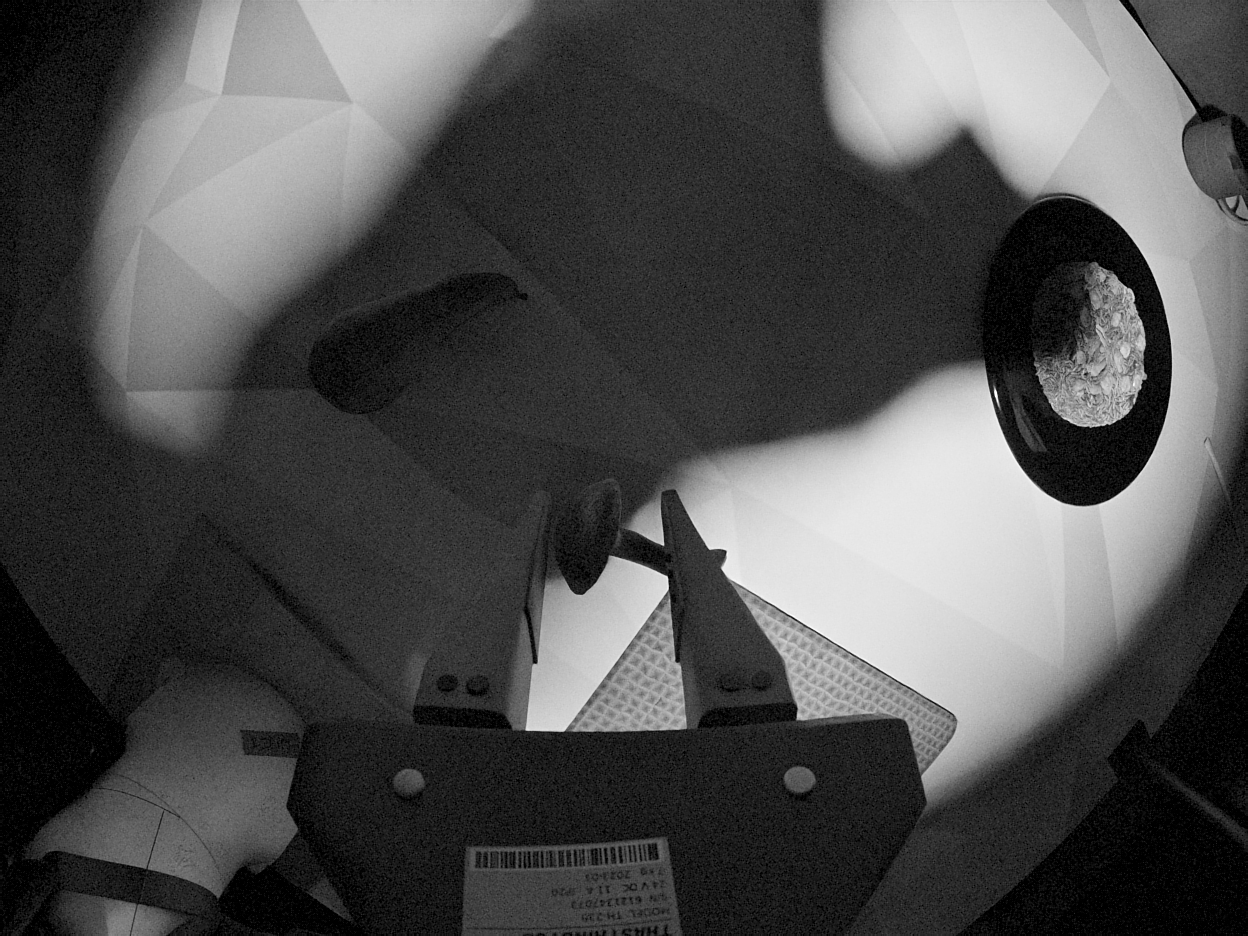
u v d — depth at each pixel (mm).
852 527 370
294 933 69
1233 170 270
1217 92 284
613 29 321
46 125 300
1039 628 389
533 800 85
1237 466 380
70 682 1187
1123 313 320
